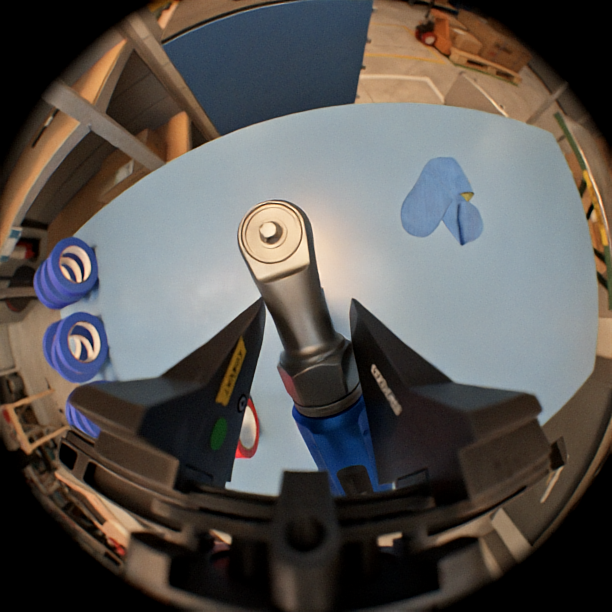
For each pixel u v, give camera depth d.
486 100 0.628
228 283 0.305
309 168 0.292
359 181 0.290
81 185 0.556
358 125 0.284
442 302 0.293
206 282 0.306
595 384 0.328
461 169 0.266
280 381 0.309
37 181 0.155
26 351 1.312
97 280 0.318
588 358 0.273
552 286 0.277
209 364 0.056
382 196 0.289
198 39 0.172
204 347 0.063
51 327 0.229
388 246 0.293
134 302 0.315
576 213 0.258
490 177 0.276
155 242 0.307
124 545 0.393
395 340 0.069
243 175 0.296
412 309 0.296
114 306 0.318
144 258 0.310
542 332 0.284
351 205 0.292
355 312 0.091
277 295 0.084
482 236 0.284
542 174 0.262
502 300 0.287
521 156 0.265
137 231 0.308
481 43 0.590
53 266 0.199
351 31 0.220
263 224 0.078
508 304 0.287
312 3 0.141
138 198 0.305
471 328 0.292
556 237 0.270
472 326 0.292
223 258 0.303
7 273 0.518
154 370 0.319
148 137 0.422
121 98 0.320
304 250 0.085
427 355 0.298
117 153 0.420
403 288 0.295
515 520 0.564
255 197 0.297
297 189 0.294
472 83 0.603
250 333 0.080
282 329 0.089
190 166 0.298
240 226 0.084
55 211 0.553
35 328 1.254
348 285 0.298
